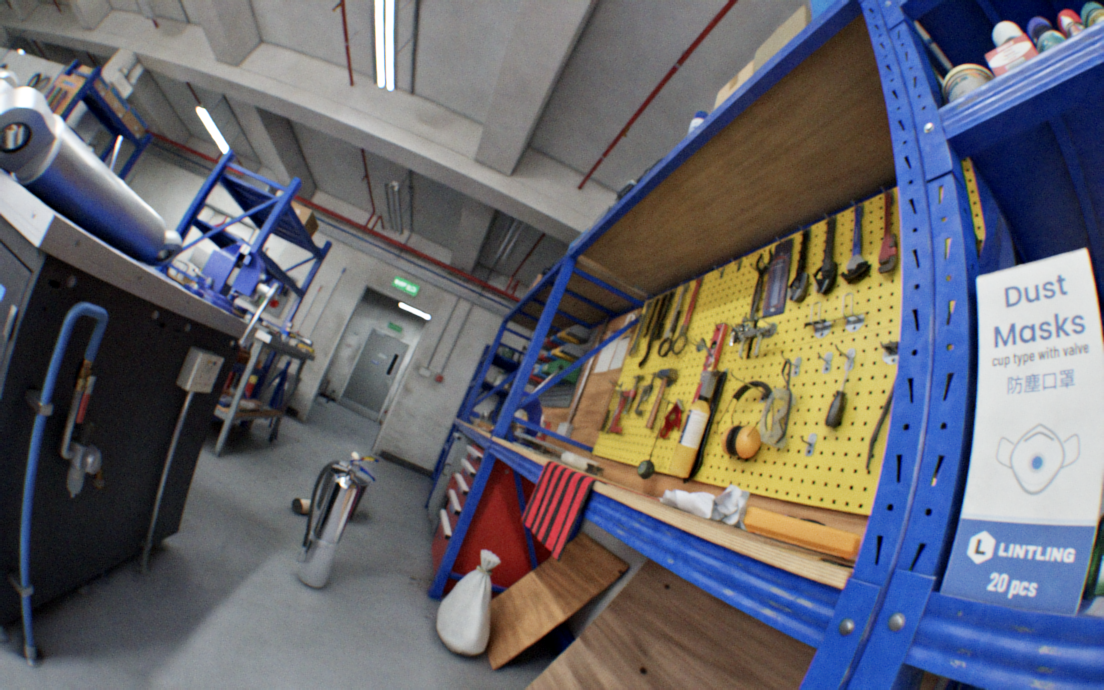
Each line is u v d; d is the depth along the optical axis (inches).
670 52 76.08
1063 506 5.10
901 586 8.94
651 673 38.07
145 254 34.26
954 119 12.21
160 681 18.73
